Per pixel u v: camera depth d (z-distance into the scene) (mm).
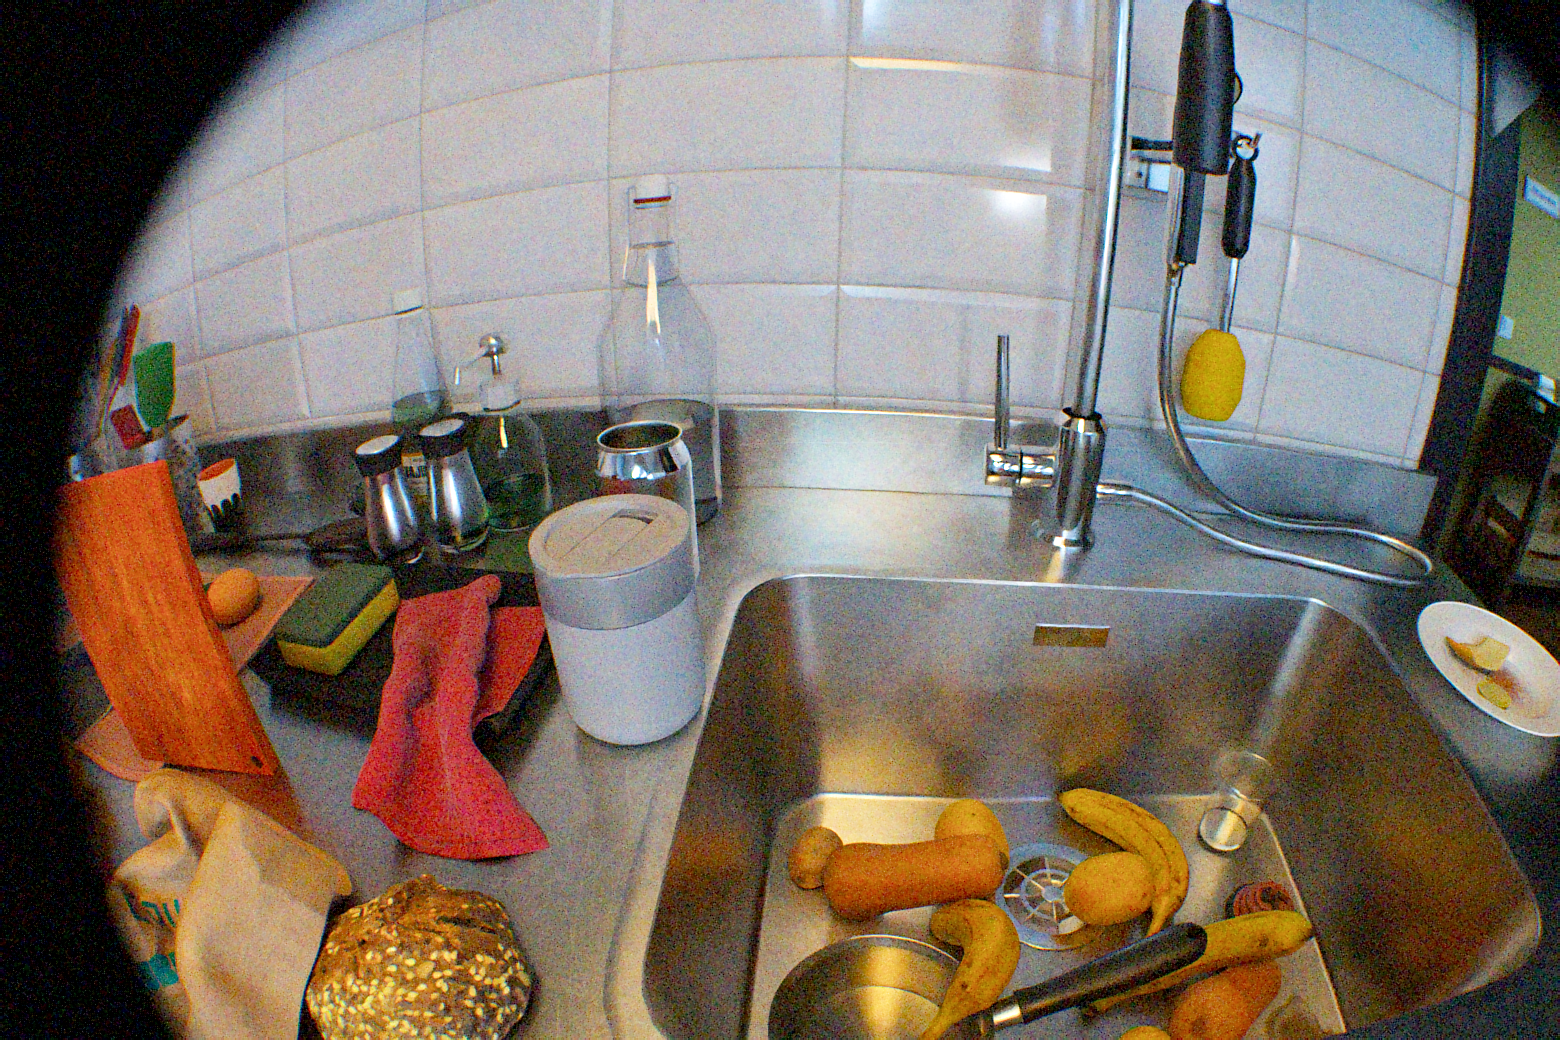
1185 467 625
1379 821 471
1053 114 512
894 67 494
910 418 639
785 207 562
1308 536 657
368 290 574
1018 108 511
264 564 532
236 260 529
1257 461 650
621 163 533
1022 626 576
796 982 440
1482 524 2376
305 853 229
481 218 549
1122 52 398
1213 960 462
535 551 340
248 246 522
